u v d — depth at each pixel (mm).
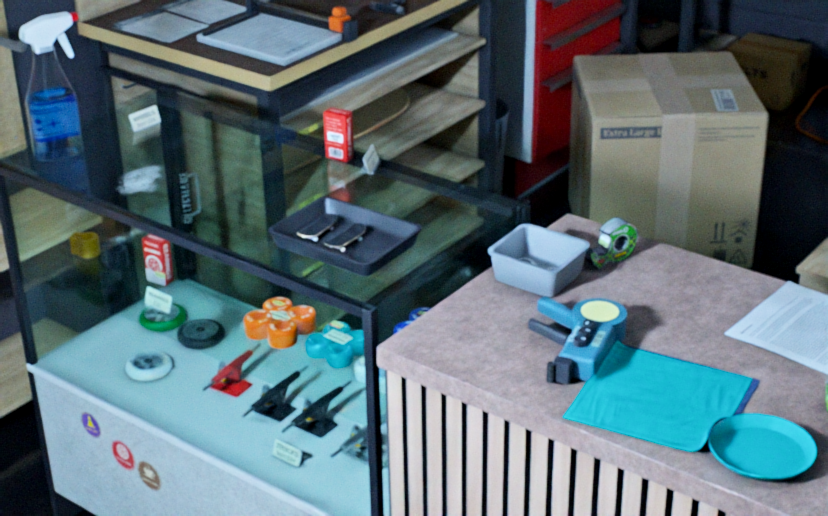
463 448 2226
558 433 2059
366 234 2499
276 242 2462
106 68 3699
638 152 4075
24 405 3714
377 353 2241
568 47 4569
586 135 4184
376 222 2508
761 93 5353
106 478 3059
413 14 3711
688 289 2374
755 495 1890
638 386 2119
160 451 2875
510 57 4504
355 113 4106
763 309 2308
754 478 1911
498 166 4526
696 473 1935
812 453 1946
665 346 2220
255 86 3365
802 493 1892
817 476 1924
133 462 2959
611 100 4130
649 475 1979
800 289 2366
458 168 4251
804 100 5426
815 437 2002
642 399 2089
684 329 2263
